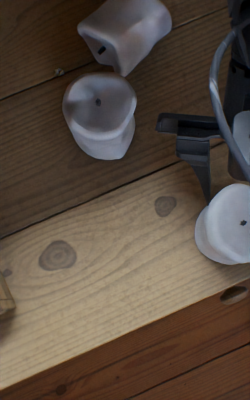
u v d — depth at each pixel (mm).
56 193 560
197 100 577
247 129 381
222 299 599
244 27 378
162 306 538
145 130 572
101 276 544
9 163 566
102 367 1250
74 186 561
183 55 587
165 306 538
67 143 570
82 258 548
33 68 585
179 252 548
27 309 539
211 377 1244
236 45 409
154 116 574
